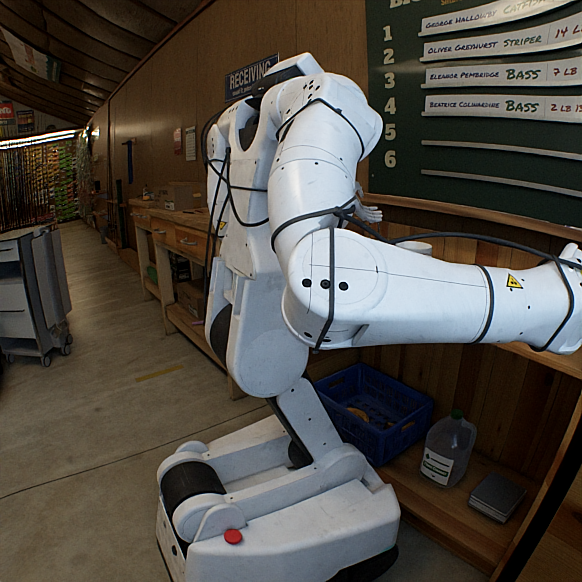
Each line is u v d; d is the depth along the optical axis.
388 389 1.596
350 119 0.428
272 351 0.719
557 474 0.745
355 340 0.374
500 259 1.134
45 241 2.011
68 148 8.958
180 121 2.865
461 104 1.071
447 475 1.165
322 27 1.455
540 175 0.946
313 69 0.621
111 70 3.850
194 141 2.699
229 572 0.736
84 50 3.320
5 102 6.140
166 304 2.587
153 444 1.593
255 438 1.011
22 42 3.441
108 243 5.621
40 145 8.373
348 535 0.788
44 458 1.396
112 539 1.066
